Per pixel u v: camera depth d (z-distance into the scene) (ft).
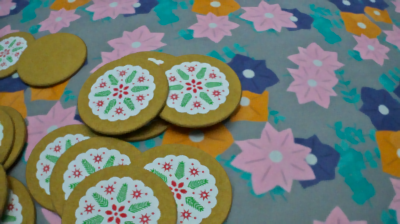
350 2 1.611
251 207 0.917
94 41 1.363
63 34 1.358
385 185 0.944
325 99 1.169
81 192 0.866
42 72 1.213
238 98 1.075
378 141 1.052
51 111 1.127
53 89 1.193
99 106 1.051
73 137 1.038
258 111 1.132
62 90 1.190
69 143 1.023
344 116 1.121
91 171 0.933
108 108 1.042
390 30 1.474
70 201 0.846
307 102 1.159
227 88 1.100
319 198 0.929
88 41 1.364
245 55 1.306
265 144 1.050
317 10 1.534
